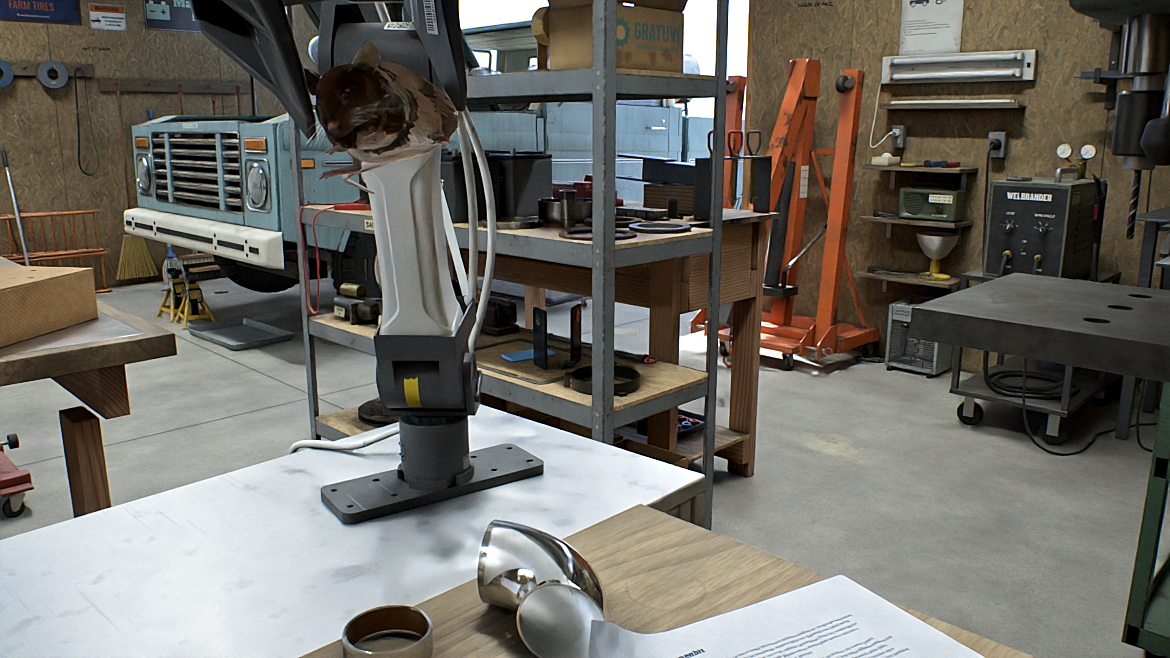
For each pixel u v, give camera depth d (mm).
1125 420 3267
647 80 2019
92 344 1263
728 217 2639
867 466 3046
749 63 4814
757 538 2515
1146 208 3462
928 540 2494
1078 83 3672
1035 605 2144
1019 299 847
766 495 2810
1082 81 3659
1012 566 2339
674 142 5974
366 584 624
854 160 4049
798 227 4404
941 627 509
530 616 515
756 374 2884
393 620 504
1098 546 2444
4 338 1247
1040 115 3801
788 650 486
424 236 660
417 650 466
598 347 2062
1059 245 3058
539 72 2062
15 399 3789
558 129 5177
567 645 489
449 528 712
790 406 3706
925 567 2340
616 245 2033
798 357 4494
